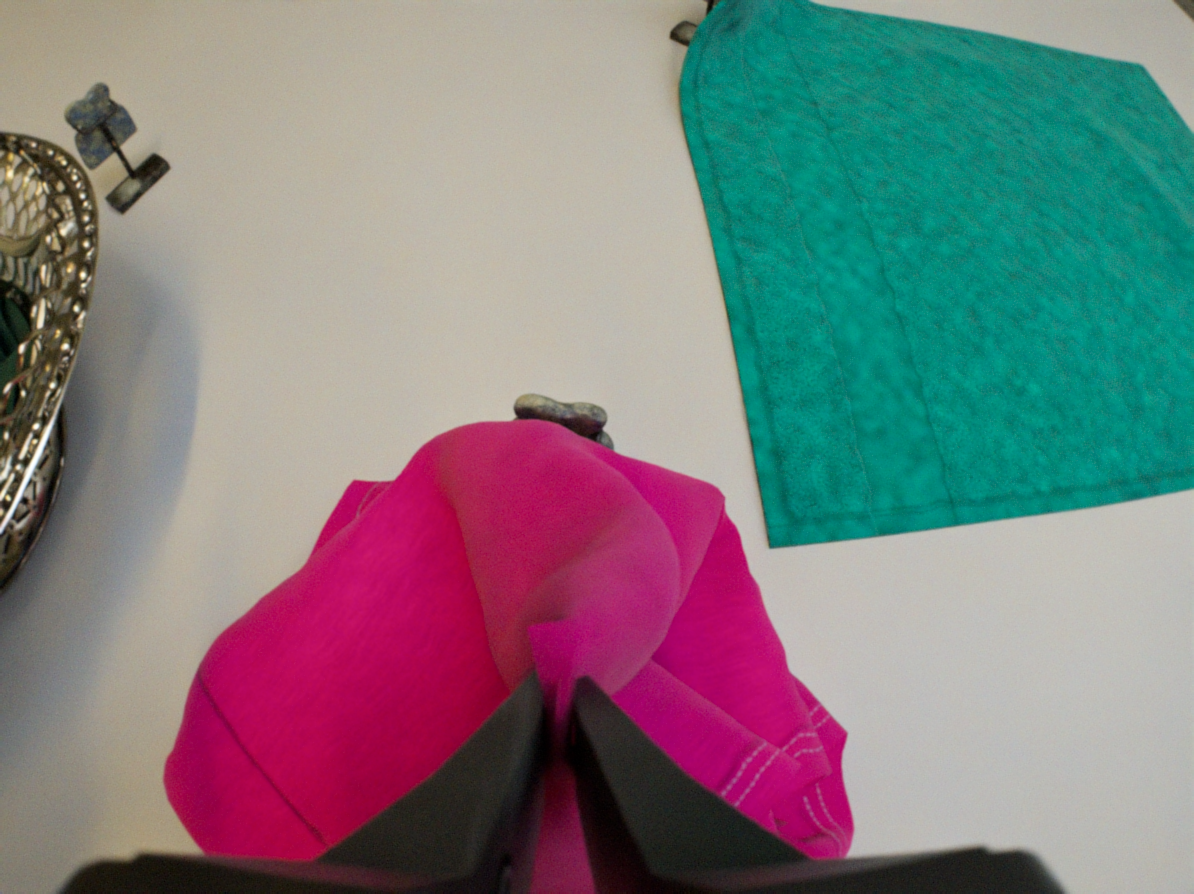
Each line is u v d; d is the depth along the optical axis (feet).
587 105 1.342
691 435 1.050
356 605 0.814
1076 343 1.152
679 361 1.101
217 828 0.733
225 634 0.833
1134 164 1.371
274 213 1.201
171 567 0.923
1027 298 1.186
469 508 0.737
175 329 1.091
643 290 1.154
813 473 1.020
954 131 1.374
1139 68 1.615
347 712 0.780
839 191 1.261
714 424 1.059
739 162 1.276
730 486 1.019
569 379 1.080
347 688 0.788
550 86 1.364
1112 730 0.868
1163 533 1.010
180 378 1.052
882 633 0.935
